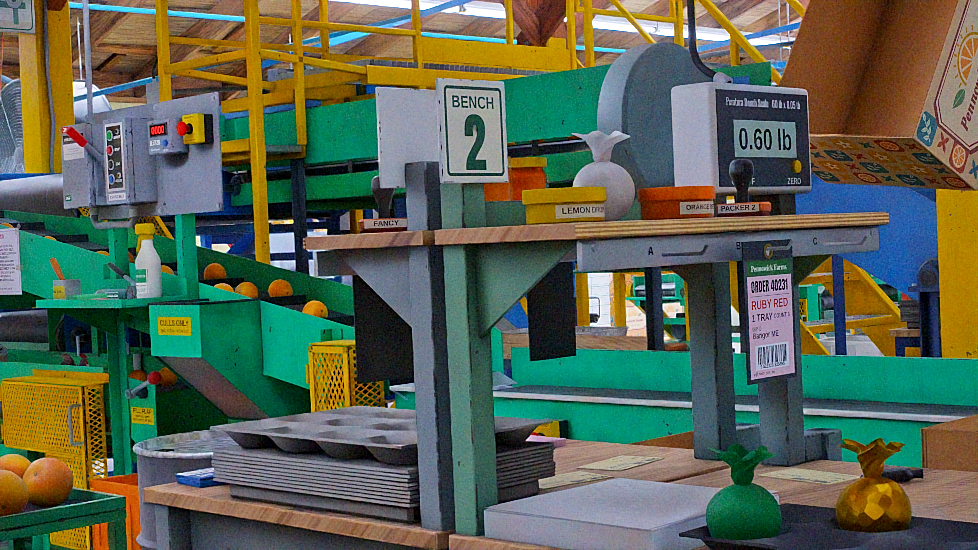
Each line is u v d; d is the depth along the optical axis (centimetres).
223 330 416.8
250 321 423.3
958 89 231.6
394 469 184.7
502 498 196.7
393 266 186.3
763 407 218.4
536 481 201.5
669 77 218.3
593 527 163.9
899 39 259.5
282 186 607.5
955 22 229.1
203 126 425.5
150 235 437.7
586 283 704.3
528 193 171.4
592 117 492.1
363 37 1270.9
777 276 184.0
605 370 397.9
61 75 733.8
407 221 181.8
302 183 597.6
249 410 433.8
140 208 456.5
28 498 303.9
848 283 699.3
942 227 400.7
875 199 428.9
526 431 199.0
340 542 199.7
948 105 230.2
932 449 216.9
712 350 224.3
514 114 516.3
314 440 194.8
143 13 1098.0
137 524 446.8
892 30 261.4
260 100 571.9
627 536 160.7
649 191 185.7
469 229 172.9
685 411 325.3
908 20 259.7
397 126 181.1
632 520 163.6
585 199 169.6
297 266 598.3
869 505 155.0
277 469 200.3
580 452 240.2
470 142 175.2
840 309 480.0
